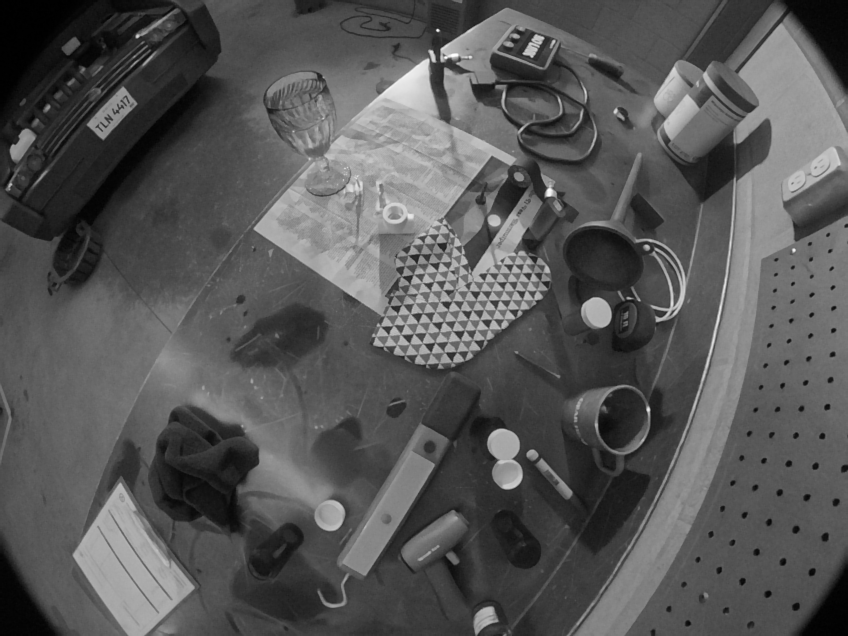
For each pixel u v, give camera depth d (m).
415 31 1.831
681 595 0.160
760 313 0.242
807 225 0.214
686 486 0.255
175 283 1.329
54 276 1.155
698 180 0.511
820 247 0.174
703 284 0.398
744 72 0.439
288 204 0.454
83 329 1.250
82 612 0.826
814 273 0.177
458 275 0.431
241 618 0.311
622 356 0.417
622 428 0.348
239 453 0.355
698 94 0.380
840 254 0.146
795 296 0.197
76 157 0.968
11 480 0.962
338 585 0.336
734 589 0.122
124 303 1.295
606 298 0.437
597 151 0.505
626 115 0.535
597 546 0.313
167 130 1.580
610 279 0.422
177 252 1.367
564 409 0.387
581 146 0.504
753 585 0.111
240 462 0.358
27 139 0.742
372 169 0.472
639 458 0.349
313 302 0.421
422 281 0.424
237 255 0.434
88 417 1.143
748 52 0.411
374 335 0.409
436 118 0.504
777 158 0.291
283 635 0.310
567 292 0.436
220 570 0.328
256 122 1.574
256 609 0.317
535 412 0.397
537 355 0.414
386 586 0.339
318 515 0.348
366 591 0.336
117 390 1.191
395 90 0.521
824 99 0.179
